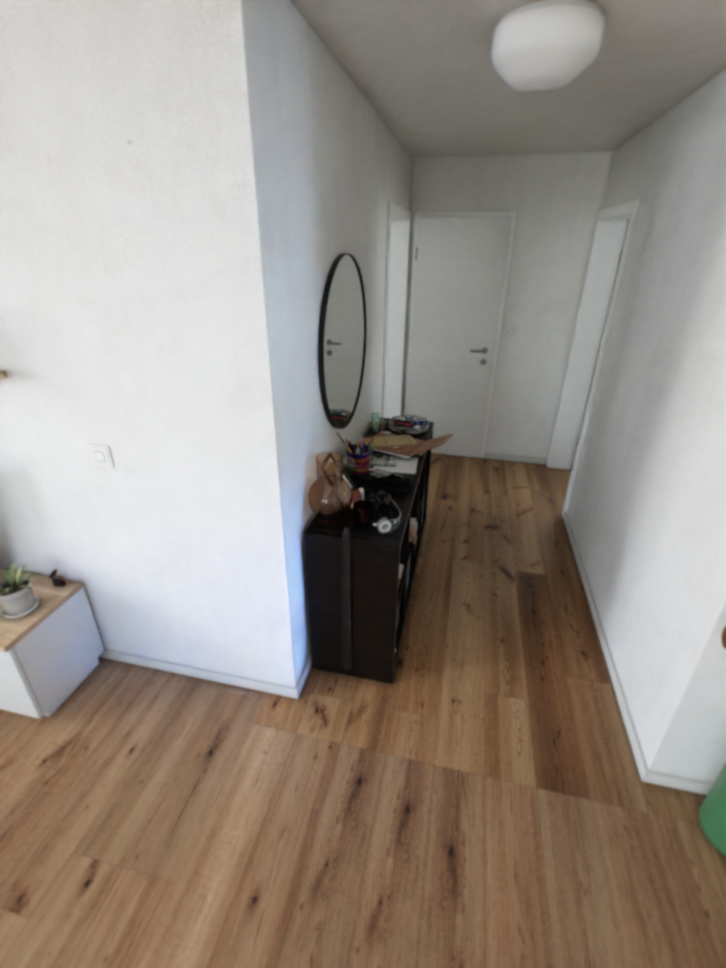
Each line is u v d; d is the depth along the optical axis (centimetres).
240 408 151.8
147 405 159.3
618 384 259.5
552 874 150.3
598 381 299.7
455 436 440.5
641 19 138.6
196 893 144.9
